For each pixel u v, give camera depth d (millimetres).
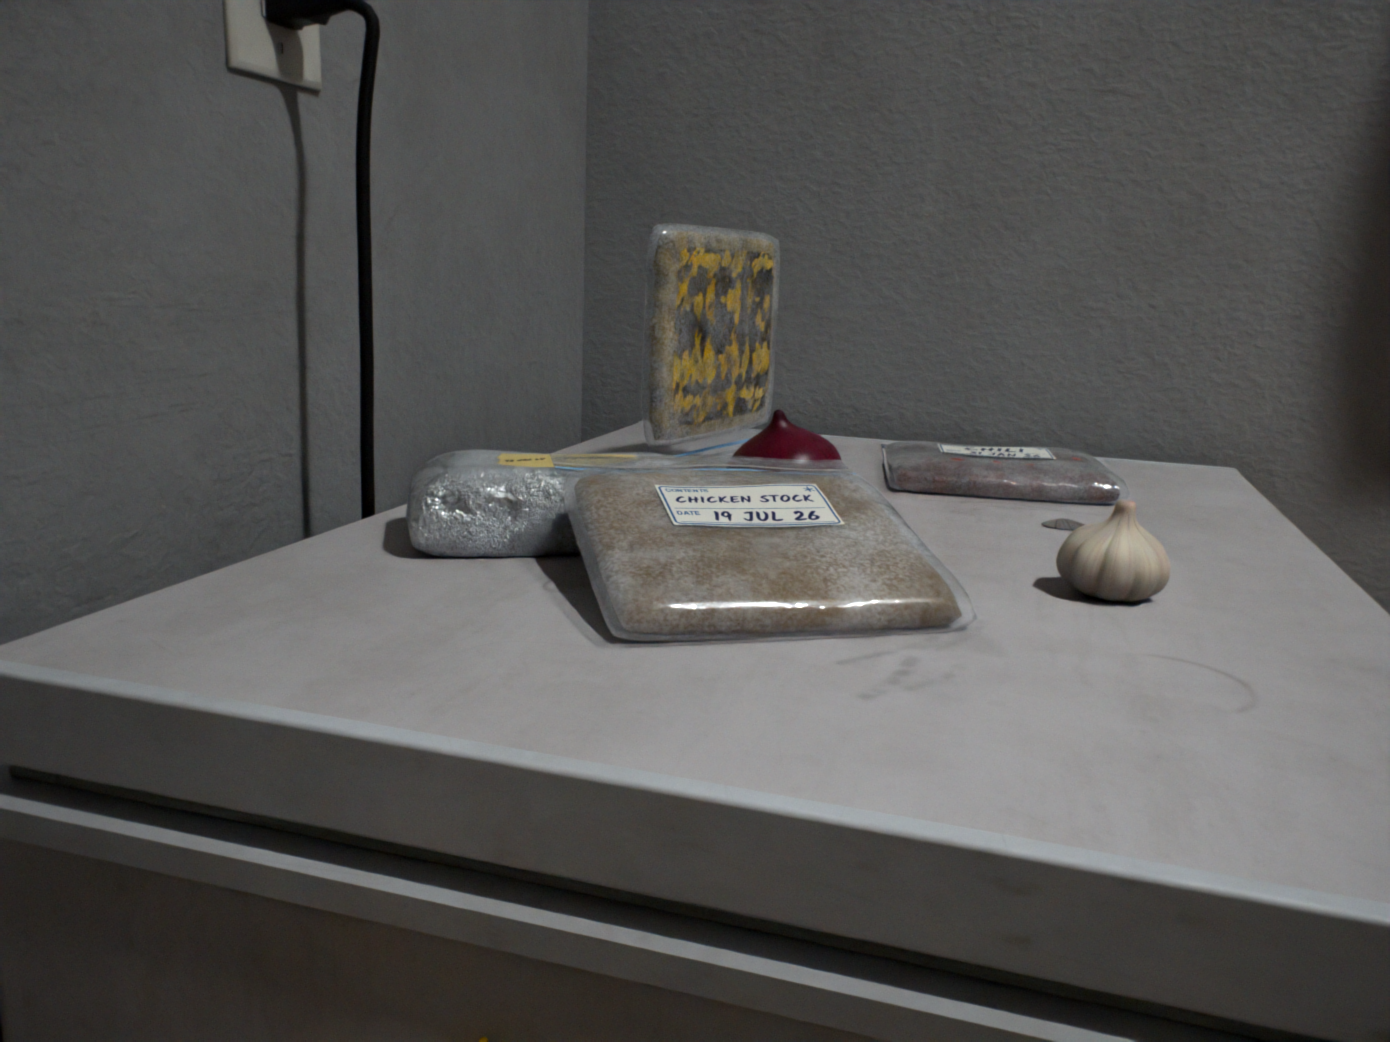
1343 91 953
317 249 747
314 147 733
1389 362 984
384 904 384
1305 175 974
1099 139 1015
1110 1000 329
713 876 345
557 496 602
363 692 412
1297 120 967
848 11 1056
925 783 357
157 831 411
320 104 735
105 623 476
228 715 390
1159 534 730
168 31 605
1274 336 1006
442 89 877
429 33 852
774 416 713
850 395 1129
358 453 817
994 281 1066
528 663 449
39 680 413
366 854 398
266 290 702
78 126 556
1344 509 1018
